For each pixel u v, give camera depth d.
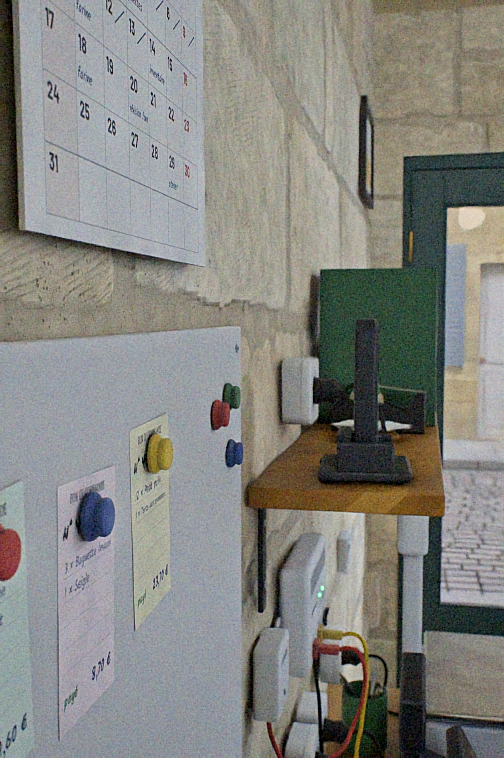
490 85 2.667
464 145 2.698
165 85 0.546
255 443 0.912
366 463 0.862
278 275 1.032
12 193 0.374
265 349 0.975
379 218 2.773
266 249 0.953
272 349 1.045
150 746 0.522
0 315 0.373
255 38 0.889
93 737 0.430
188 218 0.602
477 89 2.676
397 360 1.307
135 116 0.491
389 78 2.730
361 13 2.242
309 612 1.040
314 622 1.089
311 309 1.370
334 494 0.836
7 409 0.336
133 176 0.488
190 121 0.605
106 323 0.496
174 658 0.570
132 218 0.487
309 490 0.841
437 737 1.270
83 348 0.410
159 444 0.504
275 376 1.042
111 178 0.454
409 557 1.392
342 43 1.783
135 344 0.483
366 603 2.866
